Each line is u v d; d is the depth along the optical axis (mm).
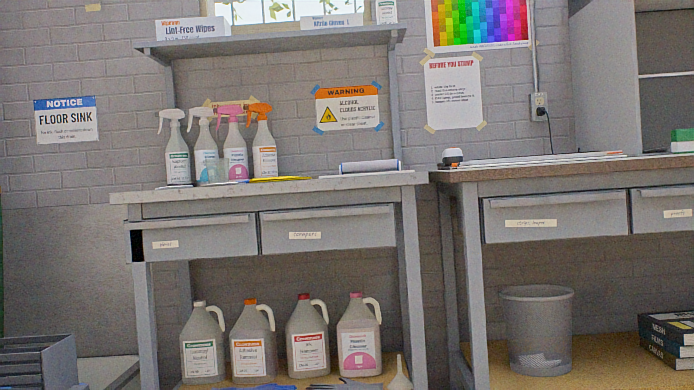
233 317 2603
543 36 2547
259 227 2062
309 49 2515
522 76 2553
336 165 2578
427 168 2571
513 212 1911
